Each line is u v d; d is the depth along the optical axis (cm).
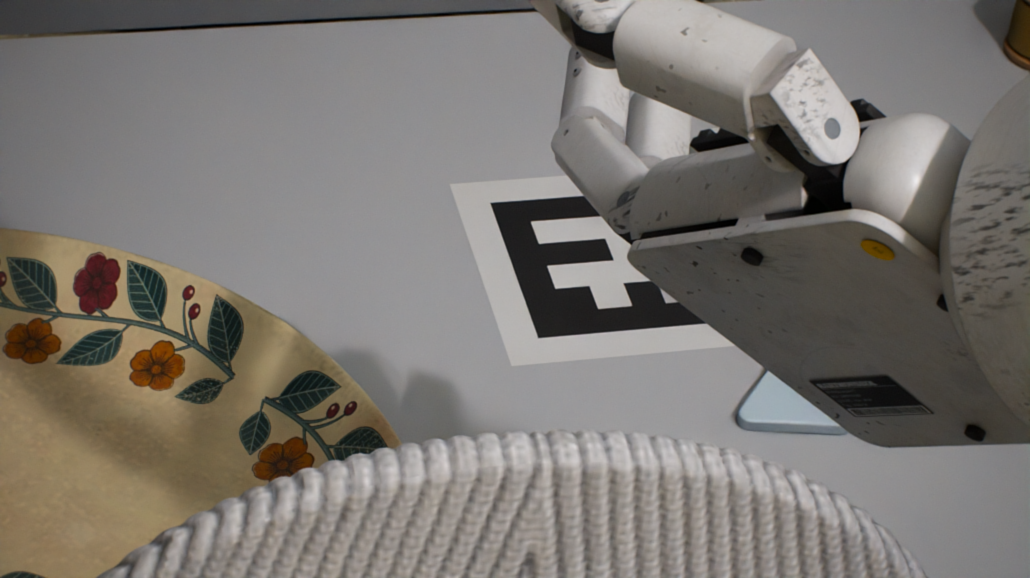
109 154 93.6
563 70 99.9
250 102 96.6
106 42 98.5
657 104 62.4
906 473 85.2
